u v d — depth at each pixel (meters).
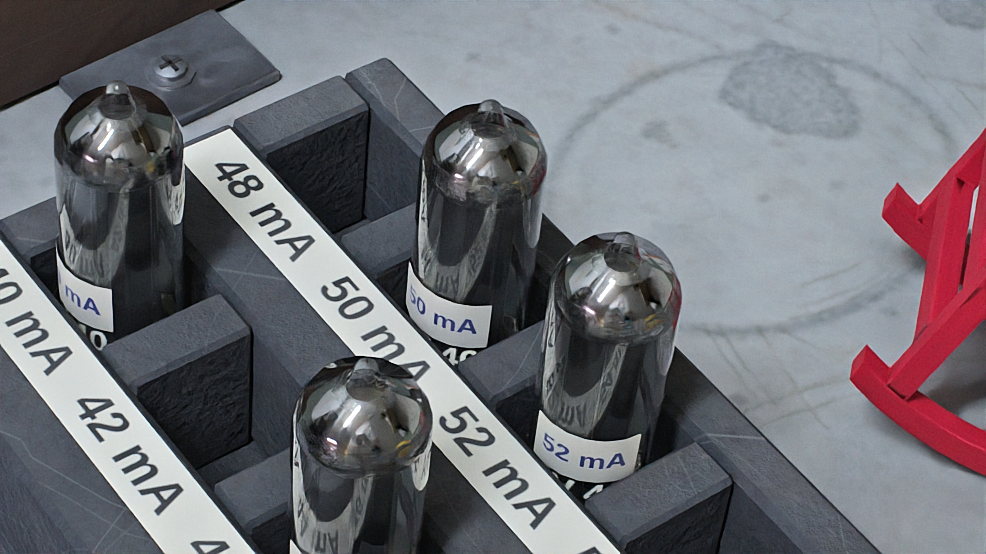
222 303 0.453
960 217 0.494
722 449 0.440
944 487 0.493
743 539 0.442
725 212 0.538
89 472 0.425
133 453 0.428
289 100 0.489
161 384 0.443
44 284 0.465
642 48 0.571
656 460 0.438
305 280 0.458
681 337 0.513
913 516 0.487
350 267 0.461
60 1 0.531
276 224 0.466
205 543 0.417
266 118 0.485
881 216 0.541
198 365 0.447
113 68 0.548
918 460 0.497
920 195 0.546
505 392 0.445
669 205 0.538
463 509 0.426
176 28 0.558
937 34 0.582
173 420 0.453
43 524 0.425
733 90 0.564
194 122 0.543
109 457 0.427
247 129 0.483
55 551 0.426
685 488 0.433
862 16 0.584
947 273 0.483
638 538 0.427
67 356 0.441
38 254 0.459
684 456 0.438
